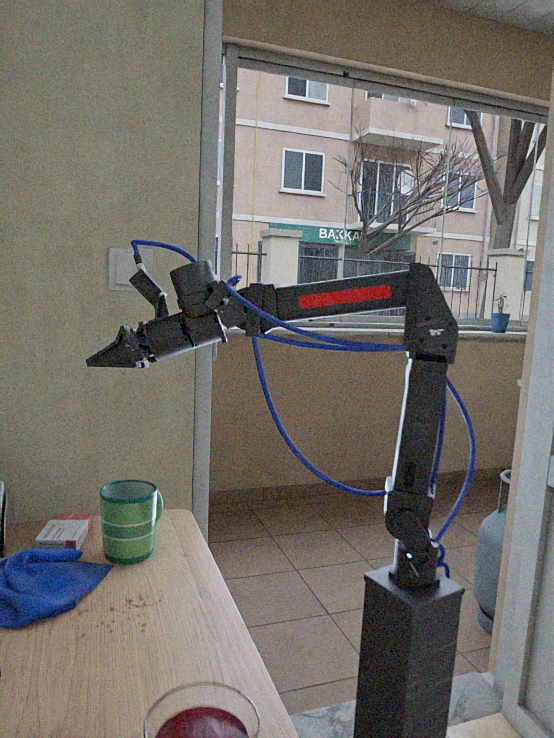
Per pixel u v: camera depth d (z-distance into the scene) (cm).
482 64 315.4
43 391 104.6
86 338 105.7
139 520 85.2
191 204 108.4
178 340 78.2
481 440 356.2
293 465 314.2
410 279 70.6
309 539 264.8
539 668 145.0
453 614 78.7
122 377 109.1
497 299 344.4
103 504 85.1
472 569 241.8
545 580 143.4
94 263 104.1
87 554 88.6
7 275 99.5
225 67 278.1
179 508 117.1
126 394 109.8
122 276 104.9
